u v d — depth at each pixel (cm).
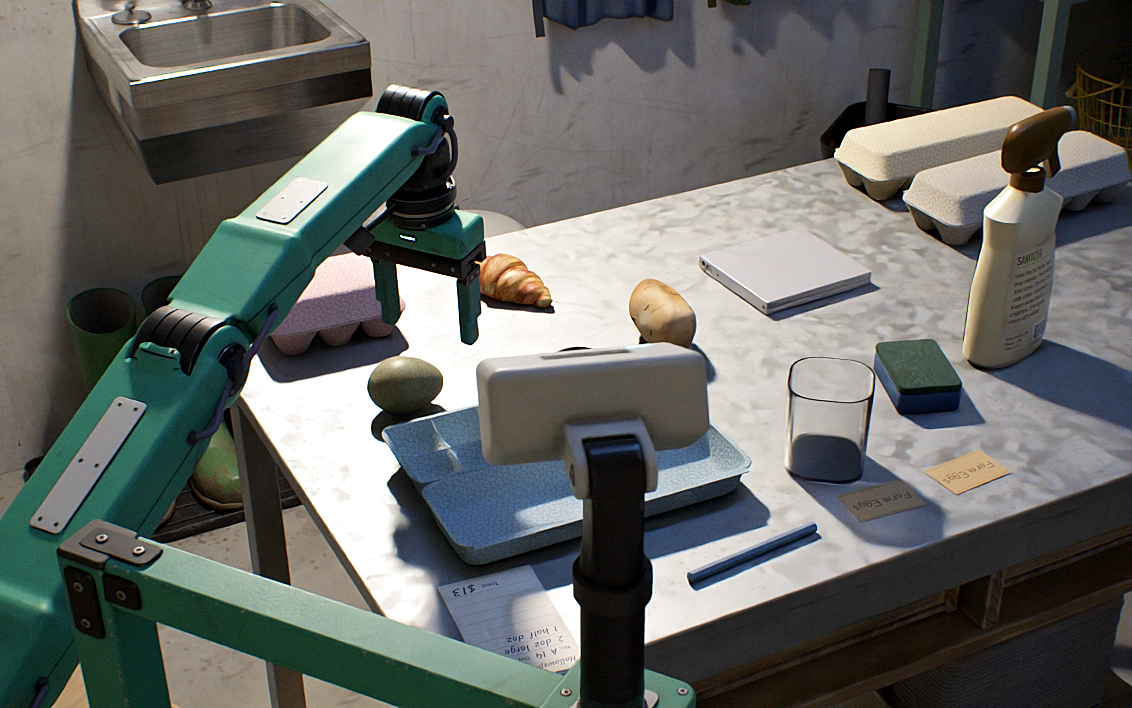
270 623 78.3
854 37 361.5
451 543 144.2
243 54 286.9
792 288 183.2
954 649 159.1
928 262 192.0
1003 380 169.0
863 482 153.6
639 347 71.9
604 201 351.2
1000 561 152.1
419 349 176.1
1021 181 162.5
